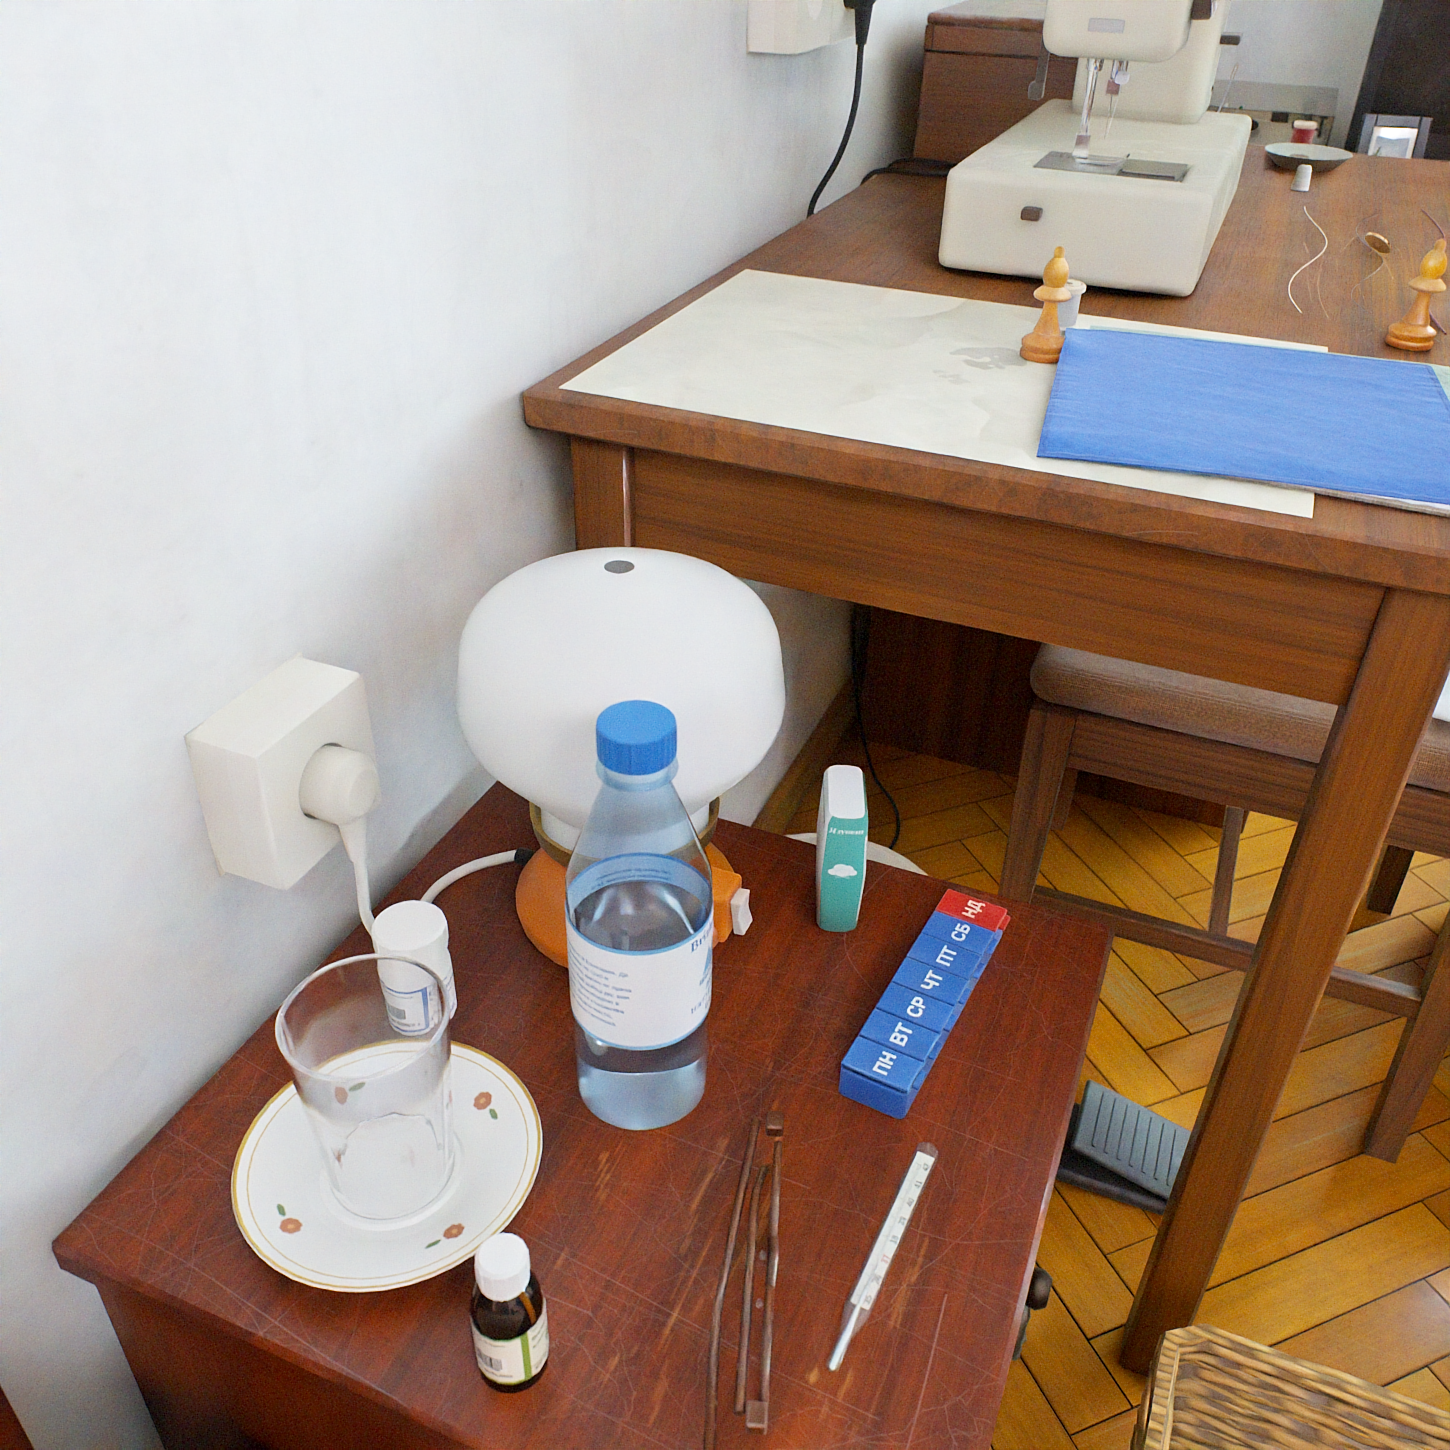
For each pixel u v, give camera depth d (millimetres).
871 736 1768
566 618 606
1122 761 1114
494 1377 501
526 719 592
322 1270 535
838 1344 522
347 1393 515
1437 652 654
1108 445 692
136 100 492
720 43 952
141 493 539
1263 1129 857
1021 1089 641
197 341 548
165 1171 591
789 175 1145
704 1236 569
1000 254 966
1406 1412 777
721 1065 650
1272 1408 823
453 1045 635
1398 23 2047
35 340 475
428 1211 568
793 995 691
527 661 594
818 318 893
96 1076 596
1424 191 1302
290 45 558
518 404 805
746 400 755
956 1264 561
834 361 817
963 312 913
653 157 896
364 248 635
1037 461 688
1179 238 913
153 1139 605
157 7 491
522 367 800
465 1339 527
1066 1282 1105
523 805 823
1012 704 1656
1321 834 731
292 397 612
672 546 815
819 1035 668
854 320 891
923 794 1678
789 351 832
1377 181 1339
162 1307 544
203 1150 601
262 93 550
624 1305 541
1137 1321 1004
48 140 461
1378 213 1213
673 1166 599
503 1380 501
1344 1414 803
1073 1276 1109
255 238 566
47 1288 599
